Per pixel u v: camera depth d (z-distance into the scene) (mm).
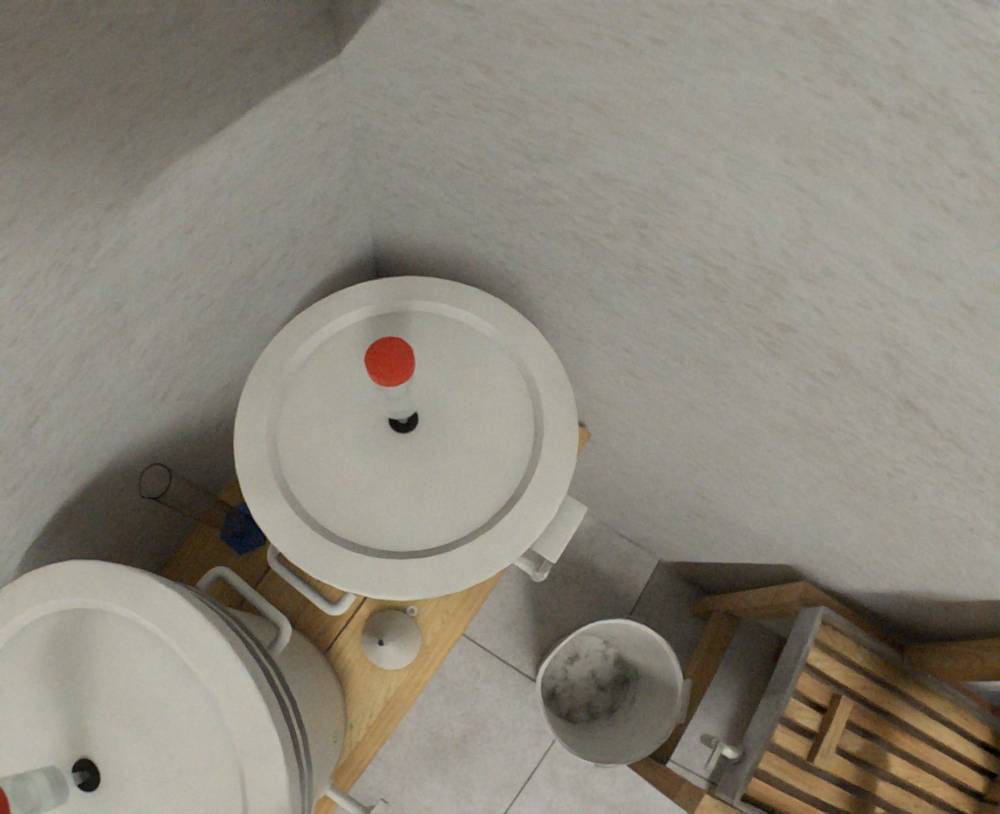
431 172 575
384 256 804
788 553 772
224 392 667
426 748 980
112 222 379
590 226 503
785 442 571
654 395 671
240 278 575
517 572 1154
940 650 607
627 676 1038
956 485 427
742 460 658
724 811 593
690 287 485
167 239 446
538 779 958
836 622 665
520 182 509
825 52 244
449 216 625
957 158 234
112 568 342
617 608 1125
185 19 320
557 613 1117
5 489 397
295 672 464
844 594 756
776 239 380
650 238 468
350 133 591
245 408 447
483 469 442
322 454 441
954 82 202
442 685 1040
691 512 875
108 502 553
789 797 574
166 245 449
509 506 425
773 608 812
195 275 507
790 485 629
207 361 602
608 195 456
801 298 408
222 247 520
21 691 297
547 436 449
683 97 334
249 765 292
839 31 228
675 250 460
